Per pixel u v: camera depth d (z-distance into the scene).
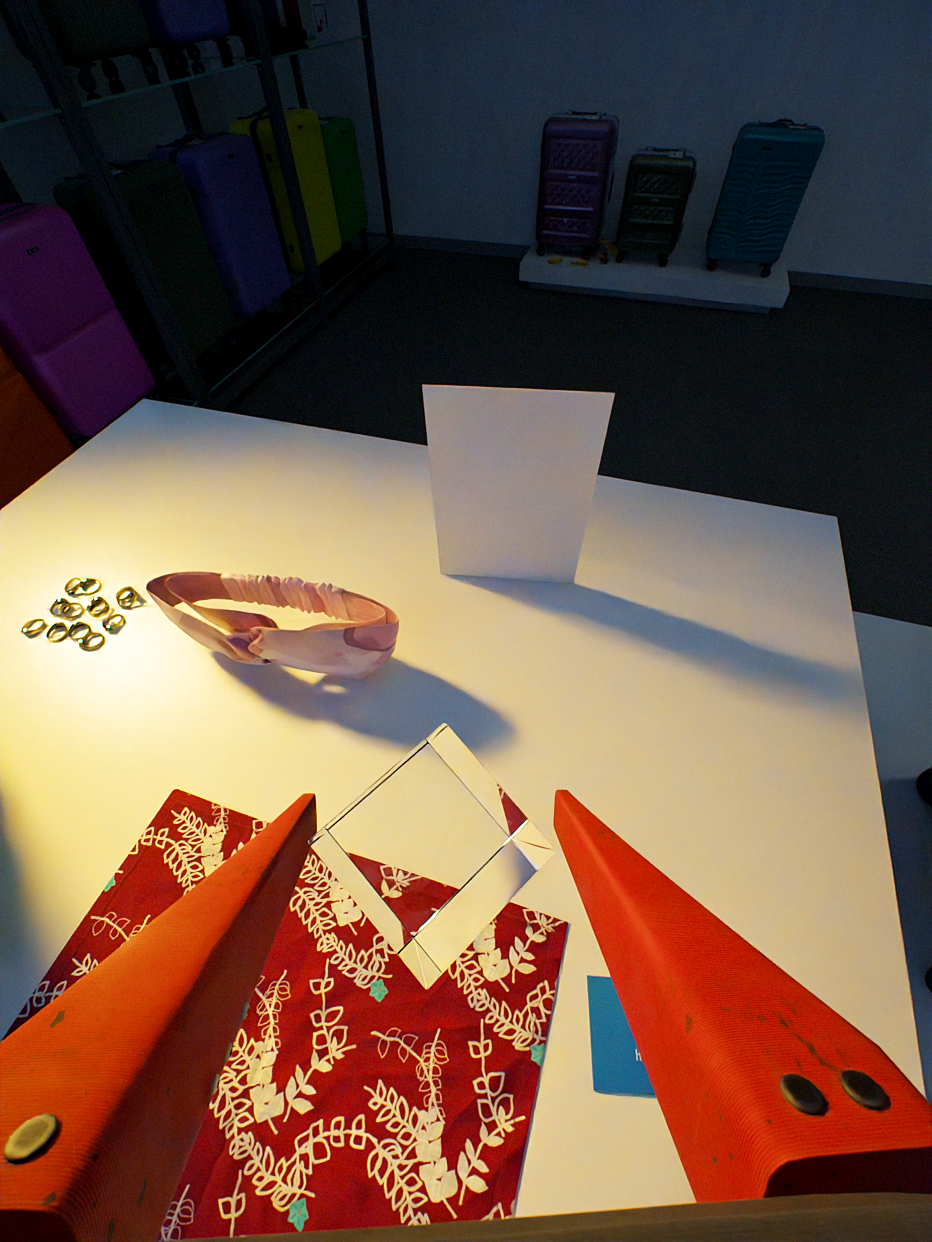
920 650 0.586
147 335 2.302
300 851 0.128
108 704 0.468
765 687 0.468
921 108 2.701
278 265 2.789
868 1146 0.053
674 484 2.193
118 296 2.193
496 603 0.533
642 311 3.228
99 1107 0.056
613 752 0.433
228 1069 0.312
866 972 0.338
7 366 1.691
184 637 0.513
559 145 2.913
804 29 2.615
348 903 0.367
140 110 3.093
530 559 0.525
